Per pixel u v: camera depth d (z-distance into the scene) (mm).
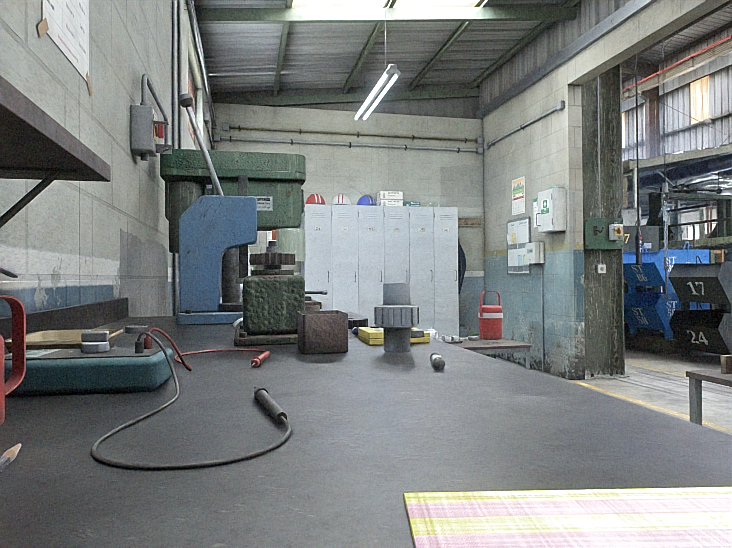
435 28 5071
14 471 319
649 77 18863
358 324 1174
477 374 617
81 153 661
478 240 6716
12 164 677
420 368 661
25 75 912
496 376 604
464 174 6683
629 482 293
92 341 563
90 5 1302
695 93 18045
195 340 980
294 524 247
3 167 688
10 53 854
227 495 281
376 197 6421
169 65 2668
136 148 1744
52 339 780
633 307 6904
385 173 6450
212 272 1351
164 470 318
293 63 5529
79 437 386
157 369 543
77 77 1196
